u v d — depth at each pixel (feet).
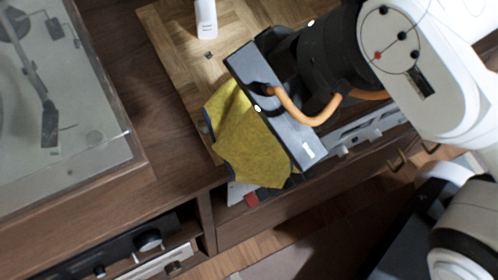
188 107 2.421
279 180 2.342
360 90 1.347
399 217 4.099
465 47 1.064
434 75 1.085
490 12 1.177
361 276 3.794
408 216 3.957
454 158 4.838
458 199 2.695
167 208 2.281
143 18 2.617
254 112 2.012
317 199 4.029
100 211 2.222
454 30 1.069
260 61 1.433
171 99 2.447
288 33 1.732
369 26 1.162
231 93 2.392
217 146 2.255
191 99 2.439
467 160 4.815
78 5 2.652
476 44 2.608
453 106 1.083
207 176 2.295
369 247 4.470
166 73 2.503
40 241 2.165
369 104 2.458
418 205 3.981
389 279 3.750
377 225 4.549
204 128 2.327
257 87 1.438
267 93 1.395
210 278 4.351
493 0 1.176
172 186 2.273
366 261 4.063
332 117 1.764
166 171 2.301
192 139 2.366
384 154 3.740
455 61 1.045
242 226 3.544
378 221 4.564
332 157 3.368
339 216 4.590
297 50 1.504
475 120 1.084
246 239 4.053
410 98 1.164
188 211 3.202
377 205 4.622
